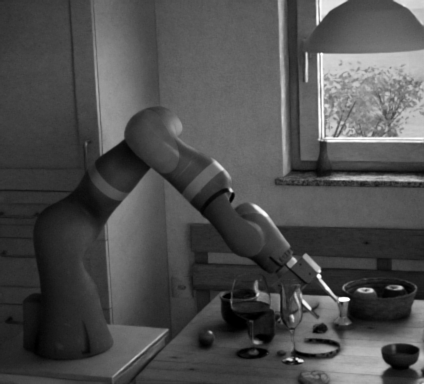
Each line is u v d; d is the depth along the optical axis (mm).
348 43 2774
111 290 3673
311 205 4007
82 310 3290
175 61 4042
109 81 3622
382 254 3932
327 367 2893
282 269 3086
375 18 2795
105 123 3597
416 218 3908
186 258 4186
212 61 4003
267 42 3932
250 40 3948
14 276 3752
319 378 2786
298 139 4111
